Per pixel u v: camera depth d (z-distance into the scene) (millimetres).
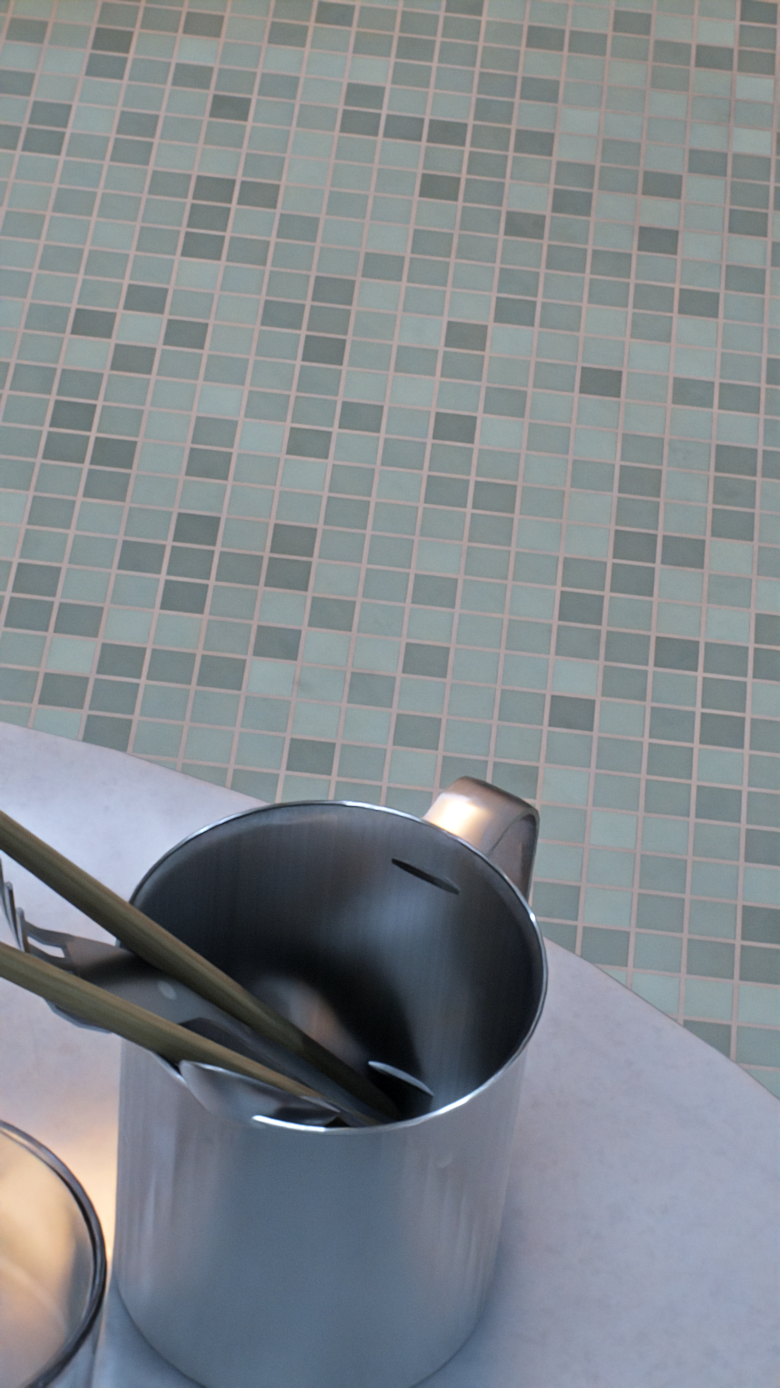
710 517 2131
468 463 2145
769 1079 1872
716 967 1916
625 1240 879
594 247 2277
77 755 965
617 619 2073
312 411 2164
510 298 2241
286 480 2125
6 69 2347
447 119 2346
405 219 2281
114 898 775
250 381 2177
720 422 2183
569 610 2075
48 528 2087
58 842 946
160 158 2301
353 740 2000
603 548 2108
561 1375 854
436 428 2162
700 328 2235
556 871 1951
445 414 2171
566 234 2283
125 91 2341
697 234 2292
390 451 2147
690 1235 882
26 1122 889
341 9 2411
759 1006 1902
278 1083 808
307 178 2299
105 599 2054
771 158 2344
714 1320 866
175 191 2282
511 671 2041
